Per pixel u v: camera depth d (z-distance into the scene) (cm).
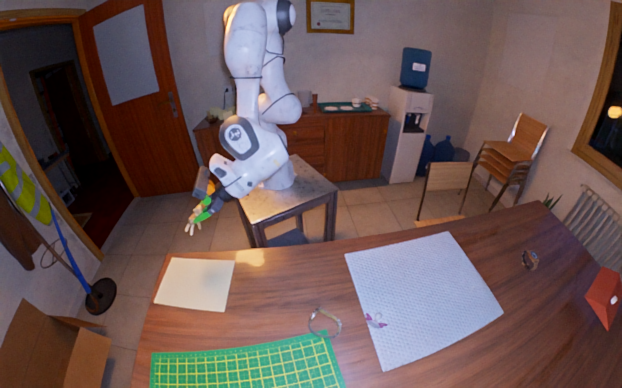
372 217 178.3
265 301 49.2
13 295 40.2
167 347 36.6
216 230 168.5
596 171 72.3
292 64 165.2
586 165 81.3
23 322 40.1
